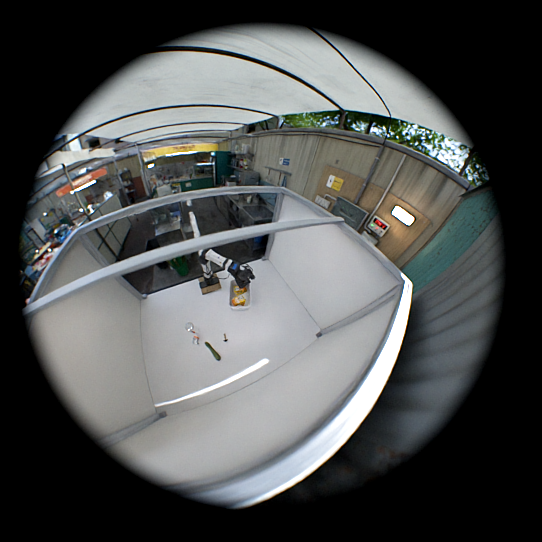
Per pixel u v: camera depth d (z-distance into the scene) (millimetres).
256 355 787
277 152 1659
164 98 421
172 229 1601
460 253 165
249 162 2437
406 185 567
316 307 961
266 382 545
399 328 198
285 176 1674
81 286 126
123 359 398
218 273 1231
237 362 734
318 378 305
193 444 131
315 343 802
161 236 1535
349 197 1080
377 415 102
